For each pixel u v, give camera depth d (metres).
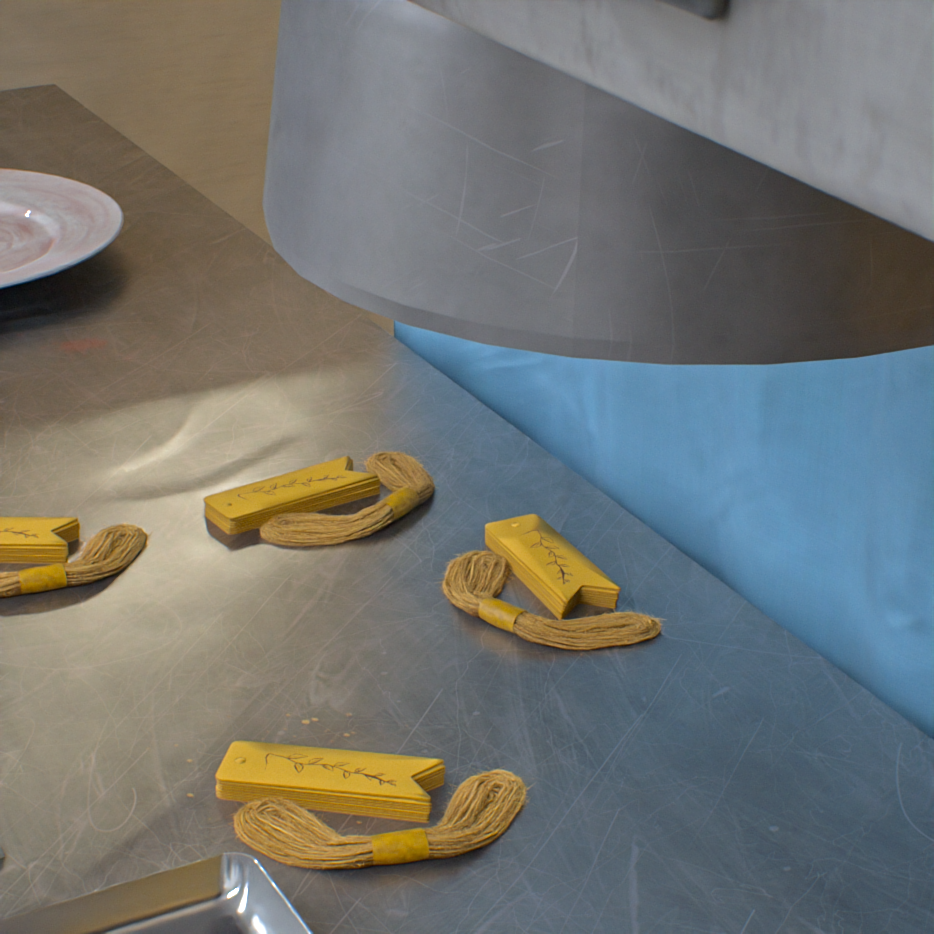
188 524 1.118
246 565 1.077
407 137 0.389
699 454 1.204
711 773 0.907
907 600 1.014
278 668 0.986
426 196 0.389
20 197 1.559
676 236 0.374
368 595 1.049
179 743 0.929
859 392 1.054
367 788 0.880
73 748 0.926
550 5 0.171
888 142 0.137
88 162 1.688
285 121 0.425
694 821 0.875
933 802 0.887
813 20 0.141
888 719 0.945
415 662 0.991
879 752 0.921
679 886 0.836
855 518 1.076
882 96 0.137
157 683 0.974
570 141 0.373
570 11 0.169
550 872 0.844
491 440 1.212
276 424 1.233
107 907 0.803
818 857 0.853
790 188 0.372
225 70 2.087
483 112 0.378
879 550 1.033
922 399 0.976
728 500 1.173
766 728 0.939
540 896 0.830
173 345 1.342
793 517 1.116
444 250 0.390
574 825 0.873
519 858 0.853
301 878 0.841
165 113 2.075
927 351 0.966
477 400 1.263
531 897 0.830
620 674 0.980
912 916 0.818
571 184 0.375
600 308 0.380
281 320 1.380
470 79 0.378
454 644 1.005
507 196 0.380
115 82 2.040
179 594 1.050
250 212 2.156
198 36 2.061
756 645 1.004
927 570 1.000
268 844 0.857
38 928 0.792
